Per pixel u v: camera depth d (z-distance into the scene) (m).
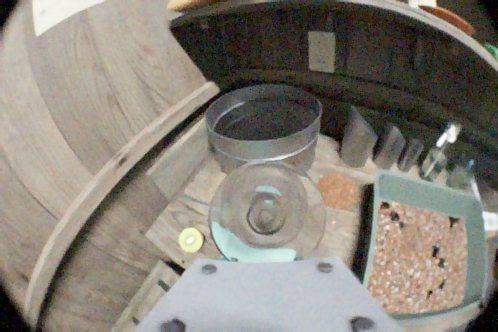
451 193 0.229
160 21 0.305
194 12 0.281
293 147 0.354
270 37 0.484
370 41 0.342
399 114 0.400
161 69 0.370
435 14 0.093
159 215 0.471
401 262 0.233
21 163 0.106
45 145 0.159
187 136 0.448
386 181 0.328
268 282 0.053
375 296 0.204
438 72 0.257
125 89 0.300
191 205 0.440
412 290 0.175
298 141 0.349
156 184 0.386
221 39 0.518
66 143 0.204
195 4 0.257
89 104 0.233
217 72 0.557
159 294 0.361
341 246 0.308
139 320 0.282
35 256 0.106
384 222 0.313
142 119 0.363
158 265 0.426
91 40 0.184
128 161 0.325
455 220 0.225
